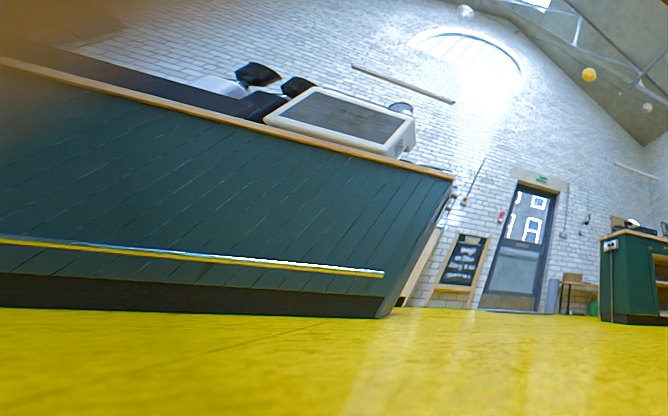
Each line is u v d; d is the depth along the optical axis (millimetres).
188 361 395
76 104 1110
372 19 5138
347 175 1490
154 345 474
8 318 633
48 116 1052
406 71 4822
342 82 4028
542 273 4101
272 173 1319
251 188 1245
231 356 438
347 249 1299
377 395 314
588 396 362
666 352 812
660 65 6265
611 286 2493
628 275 2383
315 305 1142
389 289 1298
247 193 1227
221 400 272
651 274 2539
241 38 3620
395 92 4429
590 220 5065
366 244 1351
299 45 4012
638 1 5764
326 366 418
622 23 6233
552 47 7826
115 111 1158
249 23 3802
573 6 6712
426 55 5345
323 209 1342
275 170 1332
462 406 299
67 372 319
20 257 854
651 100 6914
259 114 1534
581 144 6370
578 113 7137
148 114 1207
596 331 1372
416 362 482
